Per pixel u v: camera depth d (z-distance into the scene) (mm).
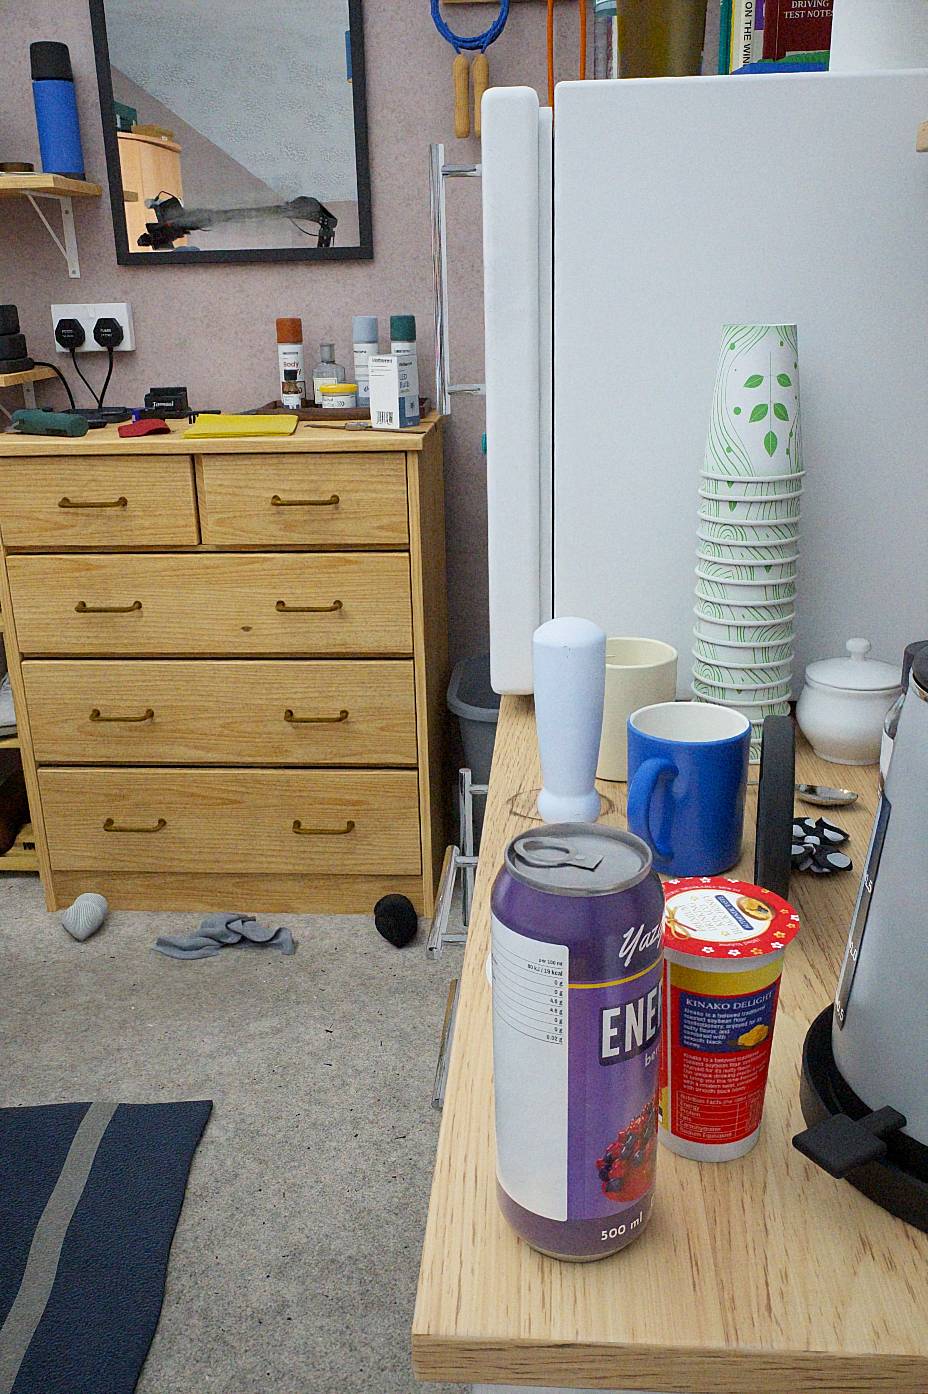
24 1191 1547
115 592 2041
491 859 823
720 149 916
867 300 943
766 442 892
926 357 954
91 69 2183
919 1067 494
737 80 901
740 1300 465
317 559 1996
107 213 2262
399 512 1961
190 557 2011
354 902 2213
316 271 2268
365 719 2082
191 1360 1308
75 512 2001
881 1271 477
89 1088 1756
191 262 2260
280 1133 1654
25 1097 1740
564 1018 440
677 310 956
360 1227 1486
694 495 1002
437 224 980
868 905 521
